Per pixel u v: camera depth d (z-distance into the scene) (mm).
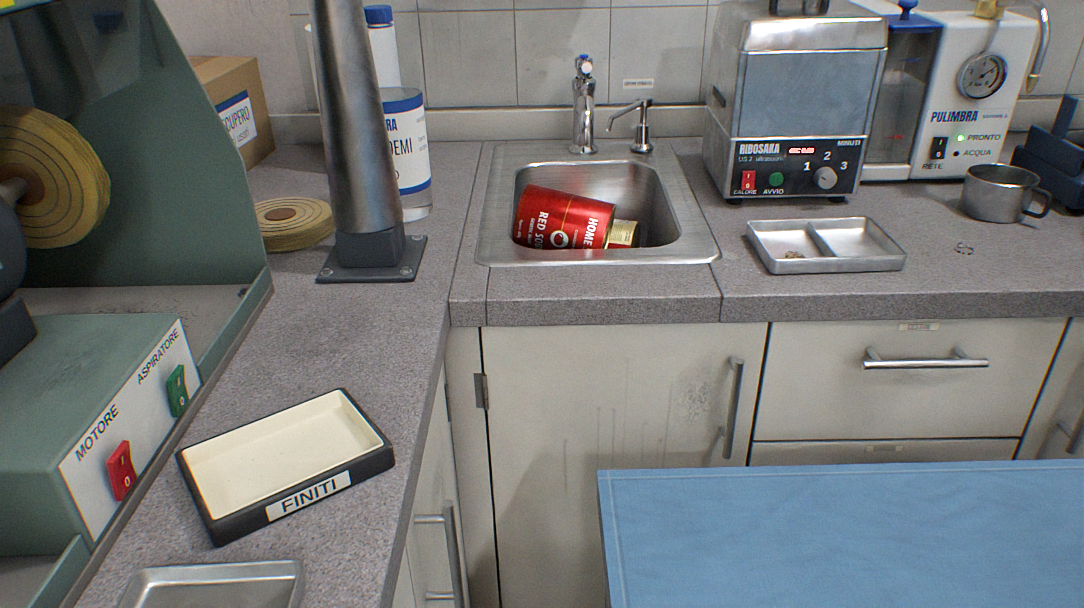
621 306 783
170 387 565
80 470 467
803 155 936
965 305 782
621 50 1179
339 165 769
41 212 635
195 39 1180
